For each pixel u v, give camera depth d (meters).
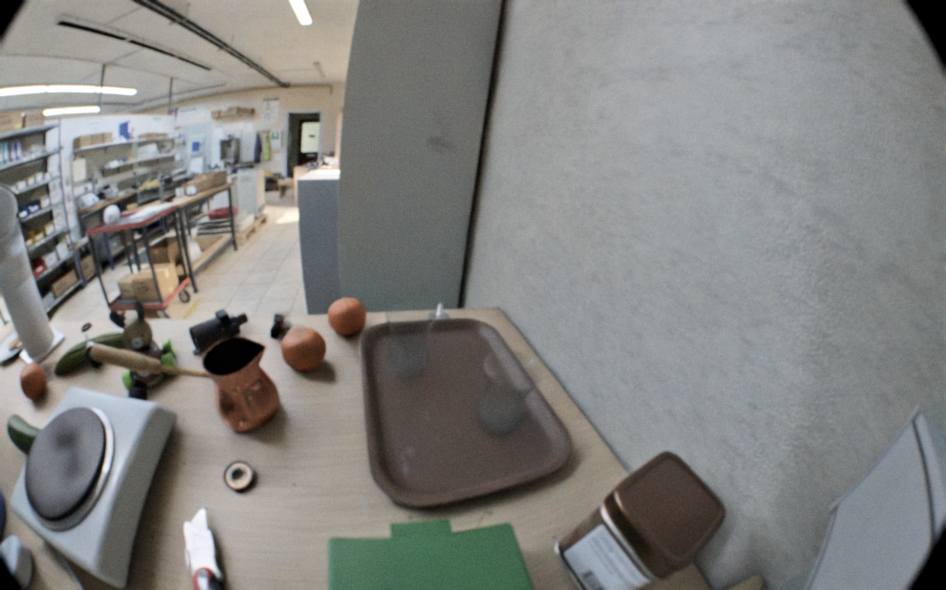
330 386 0.347
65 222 1.196
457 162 0.652
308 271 1.456
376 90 0.517
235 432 0.248
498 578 0.136
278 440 0.259
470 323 0.500
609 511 0.148
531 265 0.501
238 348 0.277
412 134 0.590
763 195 0.149
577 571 0.168
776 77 0.104
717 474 0.180
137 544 0.090
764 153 0.140
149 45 1.266
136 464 0.130
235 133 5.417
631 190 0.288
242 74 3.839
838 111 0.065
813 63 0.066
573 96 0.353
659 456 0.175
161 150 2.969
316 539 0.179
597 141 0.327
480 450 0.295
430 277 0.776
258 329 0.416
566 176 0.395
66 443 0.079
